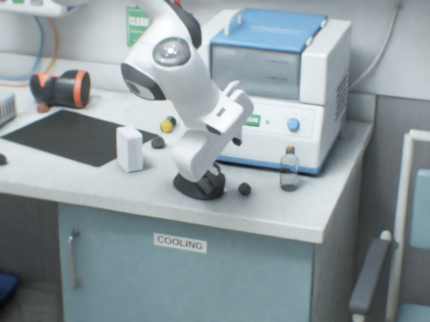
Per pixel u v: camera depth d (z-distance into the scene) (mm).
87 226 2084
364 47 2349
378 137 2433
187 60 1676
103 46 2566
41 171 2107
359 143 2275
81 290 2157
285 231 1903
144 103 2503
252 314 2041
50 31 2598
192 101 1731
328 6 2337
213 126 1750
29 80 2457
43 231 2872
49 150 2203
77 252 2120
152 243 2049
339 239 2242
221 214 1934
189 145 1815
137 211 1992
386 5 2293
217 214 1937
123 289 2120
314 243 1940
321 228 1881
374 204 2508
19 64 2649
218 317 2071
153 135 2293
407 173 2210
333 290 2258
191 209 1952
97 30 2553
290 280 1980
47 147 2218
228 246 1994
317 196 2010
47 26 2595
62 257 2138
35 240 2894
